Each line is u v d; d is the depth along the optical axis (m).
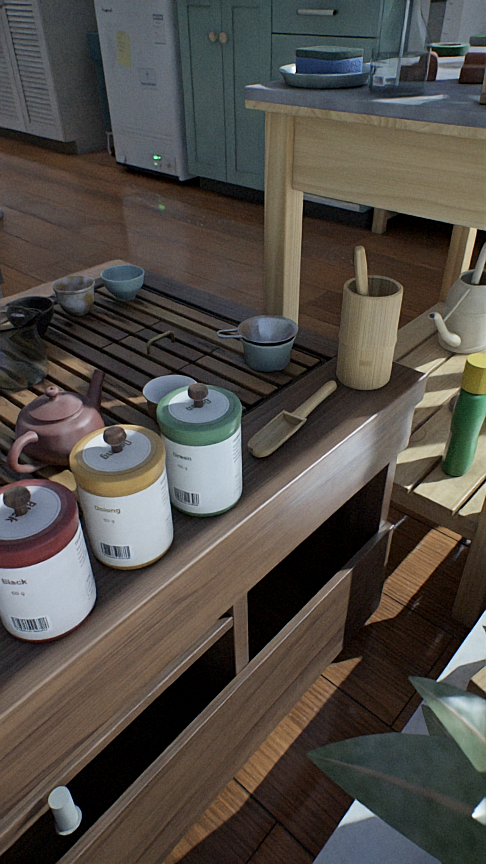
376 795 0.331
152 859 0.715
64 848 0.737
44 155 3.822
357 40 2.257
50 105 3.684
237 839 0.785
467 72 0.787
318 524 0.702
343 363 0.730
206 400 0.539
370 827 0.631
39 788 0.524
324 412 0.700
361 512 0.915
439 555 1.156
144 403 0.723
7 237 2.626
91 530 0.501
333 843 0.621
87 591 0.468
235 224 2.733
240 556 0.590
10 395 0.741
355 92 0.764
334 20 2.282
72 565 0.439
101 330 0.876
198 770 0.716
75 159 3.736
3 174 3.461
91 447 0.487
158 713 0.865
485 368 0.891
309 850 0.775
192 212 2.881
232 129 2.813
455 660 0.780
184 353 0.819
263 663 0.740
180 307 0.934
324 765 0.345
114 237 2.616
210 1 2.596
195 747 0.685
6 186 3.265
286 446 0.650
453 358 1.311
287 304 0.983
